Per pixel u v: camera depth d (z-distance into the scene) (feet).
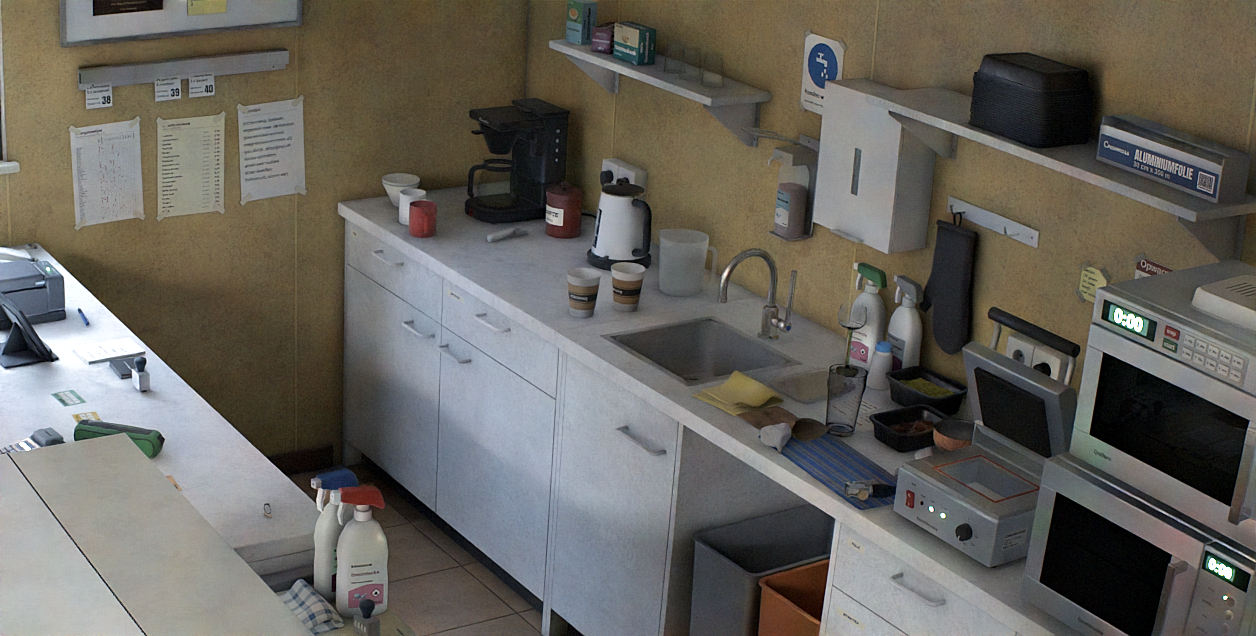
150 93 17.067
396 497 18.806
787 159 14.865
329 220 18.440
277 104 17.714
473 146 18.921
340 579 10.997
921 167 13.632
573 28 17.029
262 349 18.601
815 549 14.748
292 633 8.493
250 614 8.653
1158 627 9.491
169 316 17.982
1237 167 10.697
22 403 13.416
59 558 9.134
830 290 15.101
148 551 9.233
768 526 14.401
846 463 12.634
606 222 16.440
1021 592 10.672
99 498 9.795
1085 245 12.401
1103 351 9.834
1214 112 11.119
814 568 13.578
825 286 15.152
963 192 13.459
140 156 17.236
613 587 14.991
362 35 17.881
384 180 18.145
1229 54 10.913
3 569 9.005
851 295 14.858
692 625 14.264
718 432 13.194
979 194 13.305
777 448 12.794
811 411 13.522
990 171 13.156
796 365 14.402
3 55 16.262
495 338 16.121
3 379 13.848
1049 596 10.453
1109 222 12.154
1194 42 11.164
